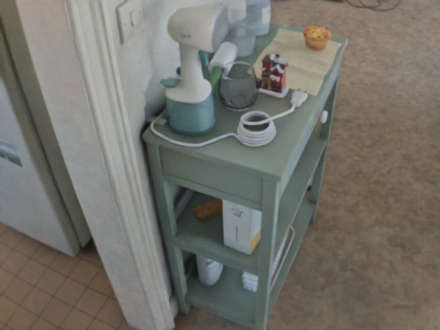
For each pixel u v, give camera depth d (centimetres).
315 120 124.3
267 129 102.6
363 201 201.3
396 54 286.0
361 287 171.1
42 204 157.9
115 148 98.3
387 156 220.7
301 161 153.4
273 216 107.2
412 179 209.5
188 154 104.5
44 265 181.1
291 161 107.9
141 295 137.3
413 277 172.6
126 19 89.5
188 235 133.4
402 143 227.0
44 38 80.3
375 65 276.8
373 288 170.4
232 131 106.9
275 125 108.1
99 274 178.3
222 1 131.3
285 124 108.2
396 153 222.1
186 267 166.3
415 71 272.4
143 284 132.0
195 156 103.9
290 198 142.3
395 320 160.1
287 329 160.3
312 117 118.5
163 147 108.2
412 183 207.8
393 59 281.8
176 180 114.4
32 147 138.8
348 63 278.4
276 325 161.6
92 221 118.5
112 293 172.2
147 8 96.7
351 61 280.0
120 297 146.3
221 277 162.0
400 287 169.9
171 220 128.3
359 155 221.7
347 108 247.4
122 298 146.1
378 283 171.8
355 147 225.8
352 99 252.9
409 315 161.0
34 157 140.9
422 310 162.0
